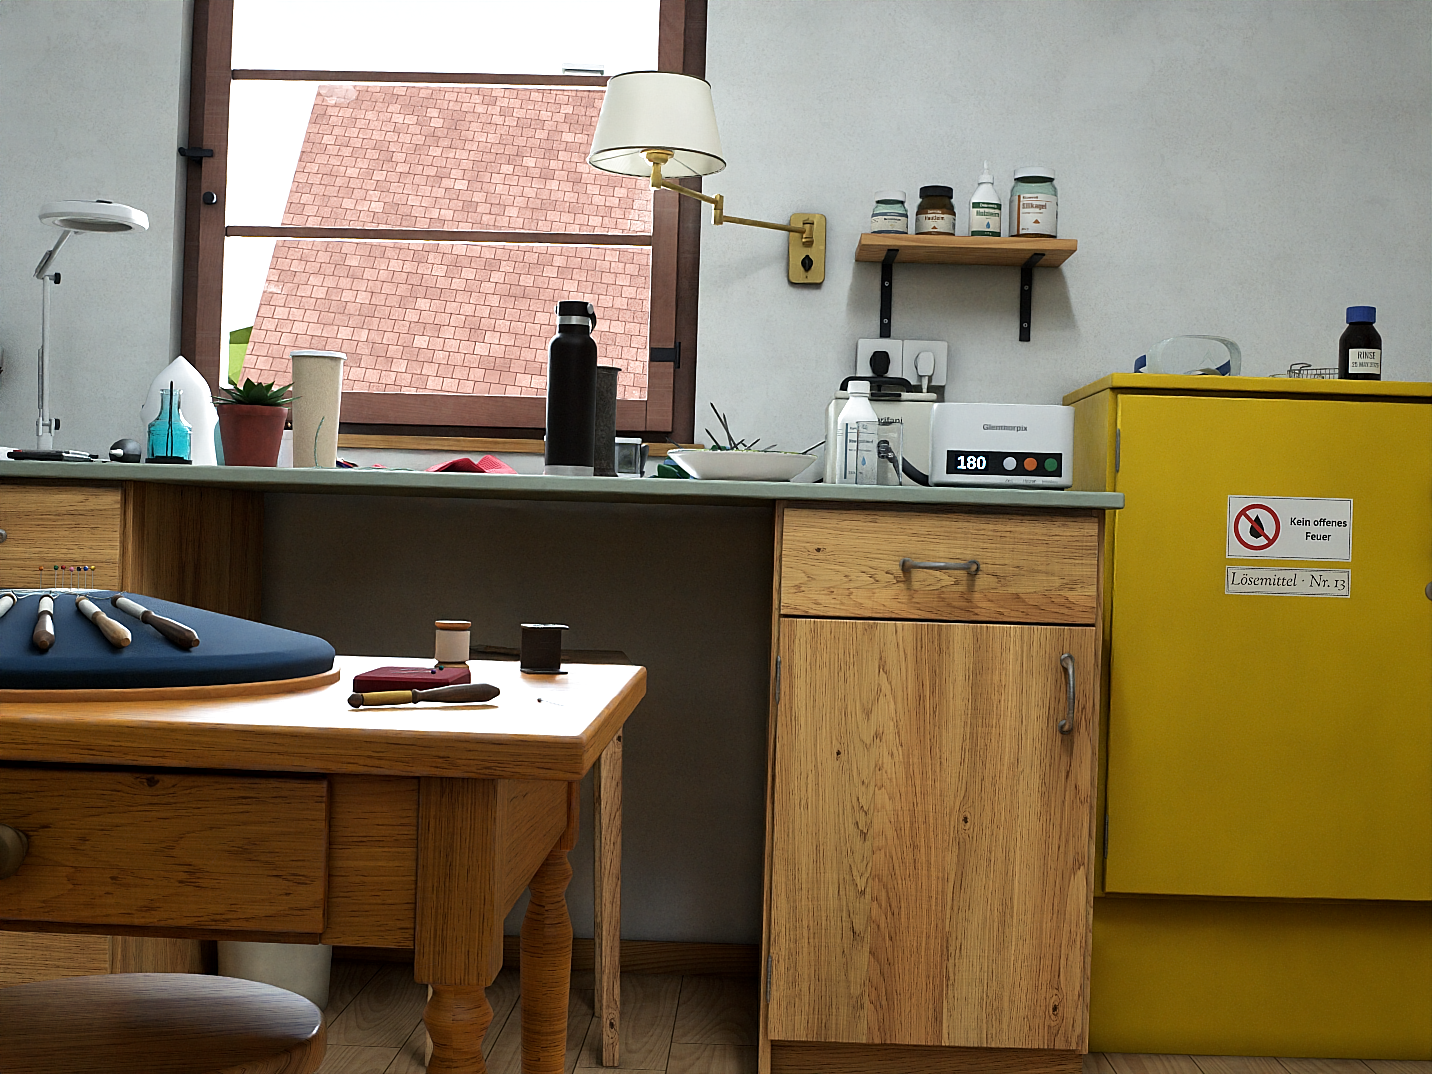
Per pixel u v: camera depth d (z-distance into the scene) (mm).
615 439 2890
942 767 2459
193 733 1010
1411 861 2690
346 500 3201
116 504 2489
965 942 2457
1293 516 2697
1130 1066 2678
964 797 2458
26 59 3220
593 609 3189
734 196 3187
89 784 1029
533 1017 1487
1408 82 3160
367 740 1008
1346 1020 2741
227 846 1026
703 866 3182
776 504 2487
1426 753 2691
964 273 3177
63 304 3215
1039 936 2454
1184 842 2699
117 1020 1247
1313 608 2696
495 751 1006
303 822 1025
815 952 2462
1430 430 2693
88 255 3215
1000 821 2457
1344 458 2696
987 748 2458
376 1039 2704
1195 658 2700
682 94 2775
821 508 2466
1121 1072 2646
